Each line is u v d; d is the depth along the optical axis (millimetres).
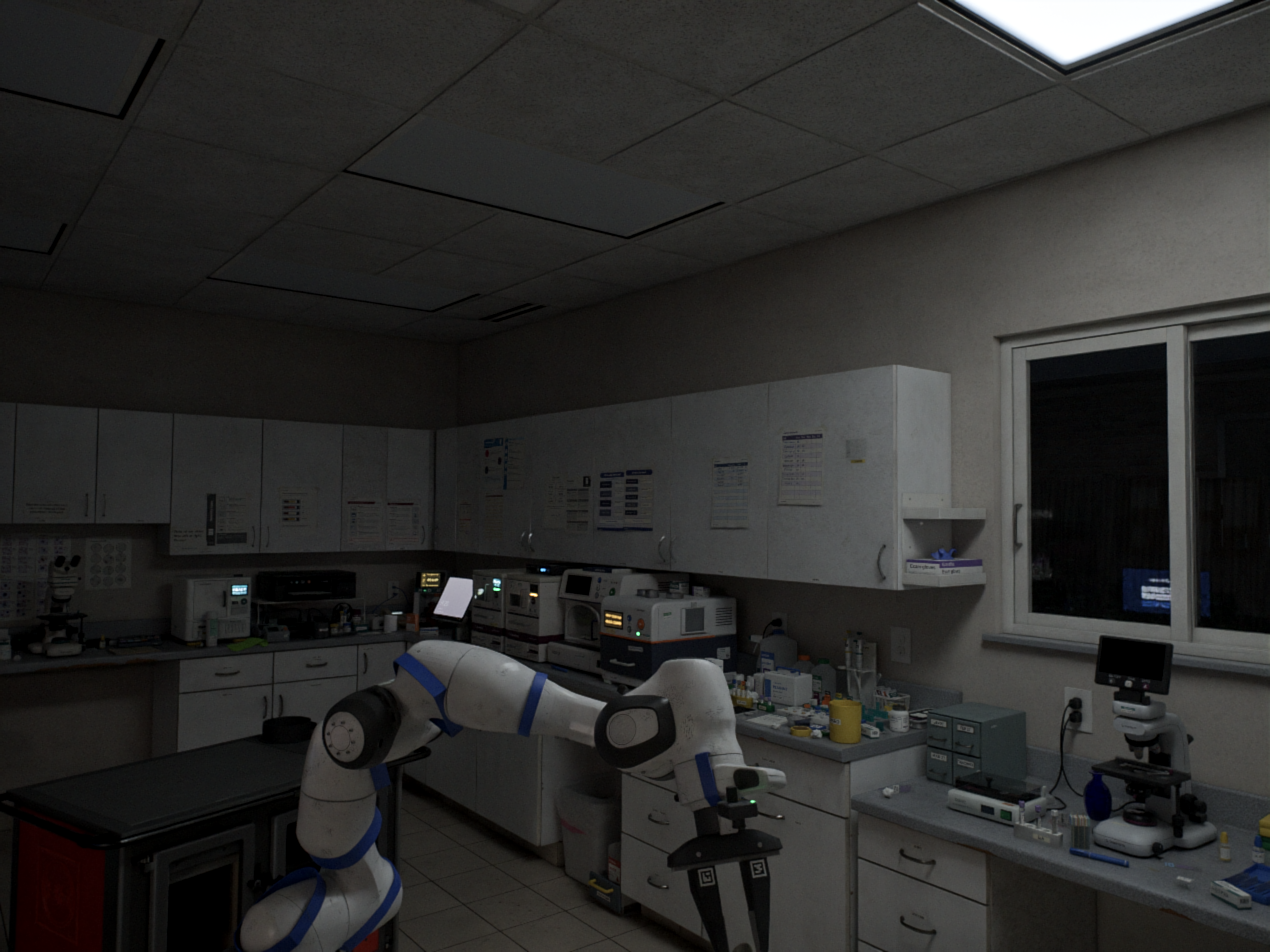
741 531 3576
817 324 3730
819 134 2714
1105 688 2787
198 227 3657
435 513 5698
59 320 4817
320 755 1345
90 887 2241
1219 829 2481
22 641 4664
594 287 4578
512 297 4810
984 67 2290
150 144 2823
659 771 1204
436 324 5531
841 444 3201
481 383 5962
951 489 3223
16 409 4429
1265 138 2500
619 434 4221
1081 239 2888
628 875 3606
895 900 2633
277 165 2986
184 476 4865
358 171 3065
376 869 1406
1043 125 2628
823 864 2843
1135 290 2754
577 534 4464
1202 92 2417
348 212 3452
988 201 3145
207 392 5248
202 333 5240
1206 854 2297
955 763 2842
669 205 3377
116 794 2437
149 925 2226
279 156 2910
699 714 1137
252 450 5079
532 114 2582
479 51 2230
